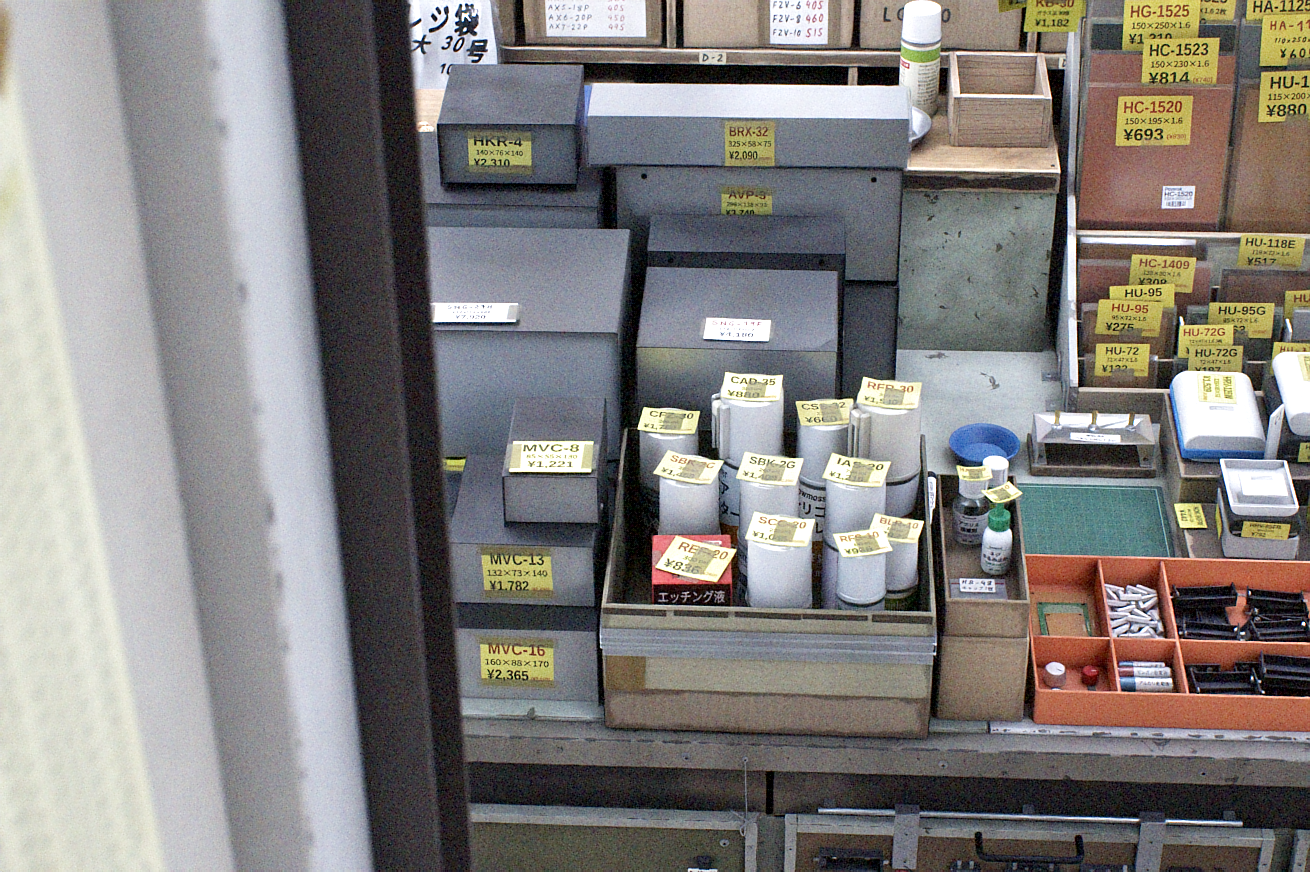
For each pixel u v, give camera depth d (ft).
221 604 2.657
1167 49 8.320
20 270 2.010
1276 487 7.570
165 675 2.530
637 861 7.344
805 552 6.866
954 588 7.161
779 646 6.937
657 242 8.023
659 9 10.657
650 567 7.705
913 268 8.707
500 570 7.109
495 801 7.316
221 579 2.637
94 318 2.244
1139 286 8.425
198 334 2.464
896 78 11.132
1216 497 7.898
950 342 8.869
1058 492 8.115
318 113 2.631
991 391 8.654
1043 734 7.119
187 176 2.363
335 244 2.721
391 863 3.247
